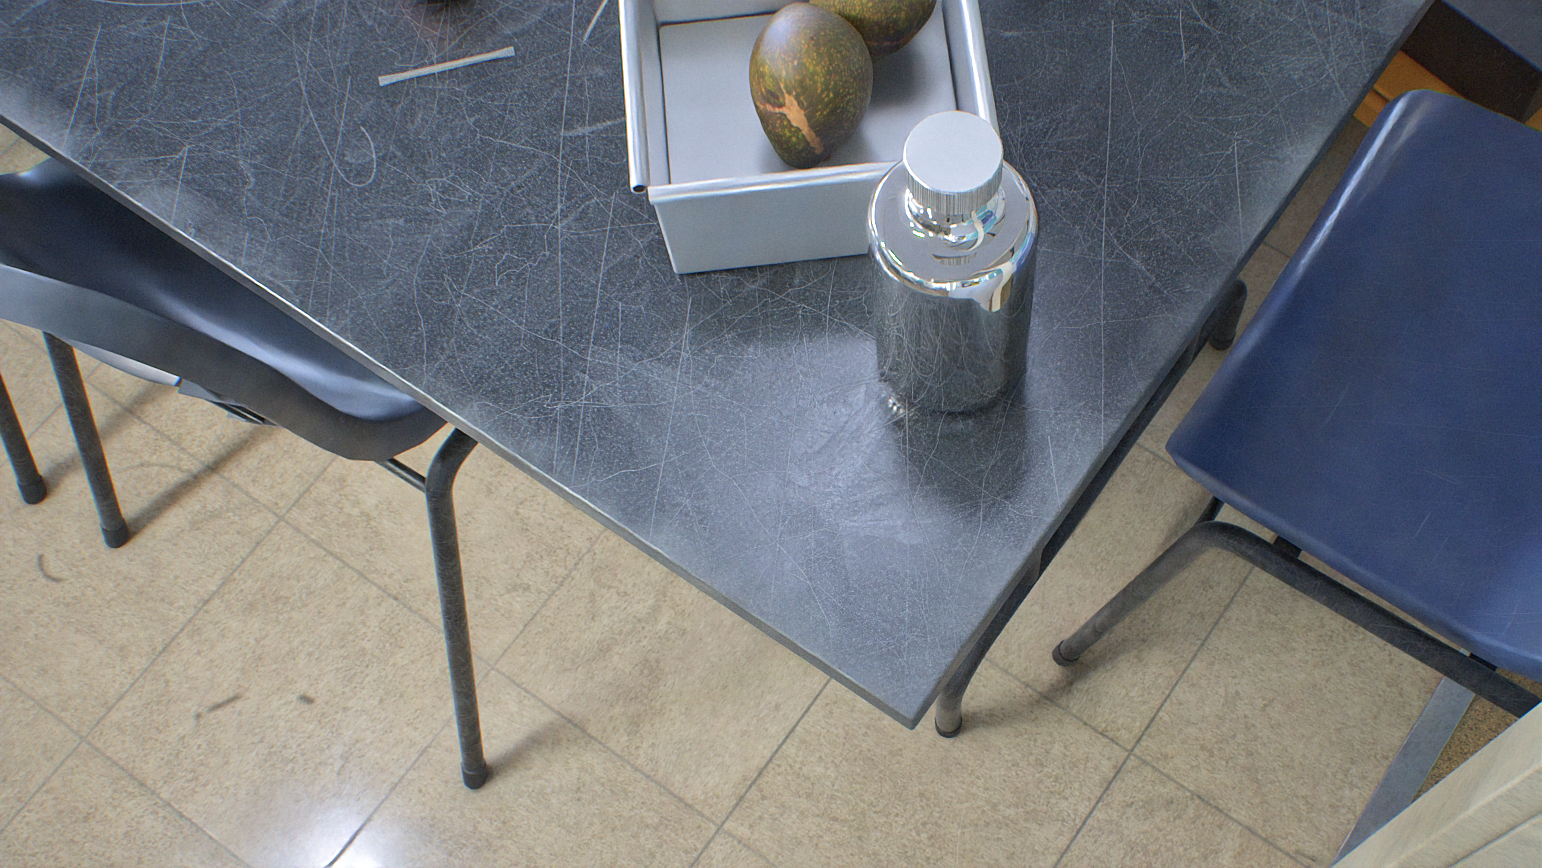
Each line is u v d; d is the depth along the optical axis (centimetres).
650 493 91.2
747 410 93.0
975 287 79.1
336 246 97.2
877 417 92.7
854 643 87.9
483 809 160.2
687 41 101.5
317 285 96.3
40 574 169.7
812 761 161.5
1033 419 92.5
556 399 93.4
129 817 160.4
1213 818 158.9
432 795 160.8
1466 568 119.8
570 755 162.0
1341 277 127.9
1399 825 127.4
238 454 174.3
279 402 105.4
